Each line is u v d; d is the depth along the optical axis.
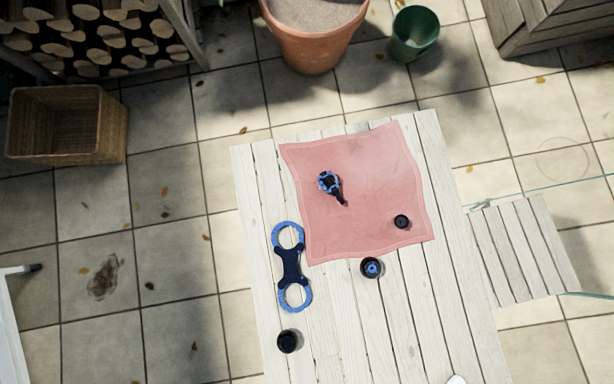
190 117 1.615
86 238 1.533
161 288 1.478
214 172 1.561
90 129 1.617
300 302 0.754
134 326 1.454
